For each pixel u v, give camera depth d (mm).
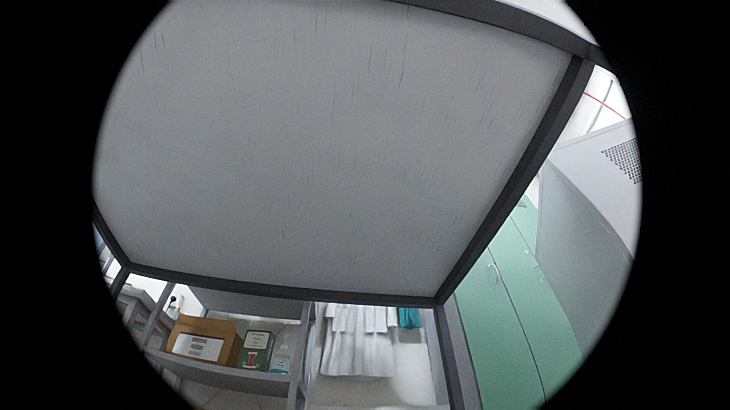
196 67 456
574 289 703
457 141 571
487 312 1071
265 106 515
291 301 1267
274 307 1319
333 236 787
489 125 544
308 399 1126
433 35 429
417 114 529
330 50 447
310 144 575
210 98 499
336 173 629
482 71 469
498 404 765
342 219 737
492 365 885
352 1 395
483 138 565
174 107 507
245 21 409
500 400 777
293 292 969
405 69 470
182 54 437
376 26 421
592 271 565
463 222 747
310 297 967
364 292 1016
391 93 501
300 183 649
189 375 942
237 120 534
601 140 609
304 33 427
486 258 1328
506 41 430
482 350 932
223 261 883
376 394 1180
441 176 636
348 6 400
